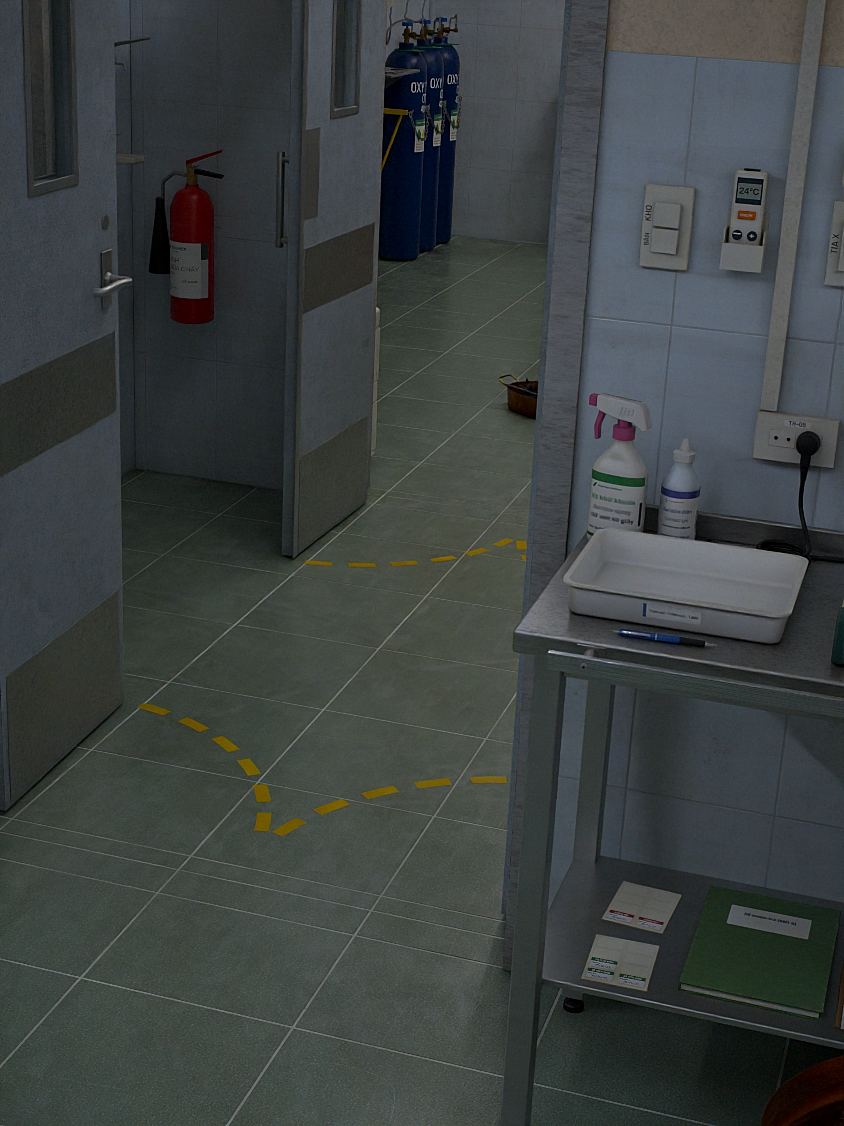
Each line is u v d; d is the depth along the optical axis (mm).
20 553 3525
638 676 2284
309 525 5178
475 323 8175
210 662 4390
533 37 9896
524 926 2546
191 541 5214
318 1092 2816
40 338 3483
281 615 4703
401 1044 2946
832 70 2519
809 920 2774
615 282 2713
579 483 2836
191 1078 2835
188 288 5408
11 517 3467
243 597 4812
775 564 2556
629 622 2409
